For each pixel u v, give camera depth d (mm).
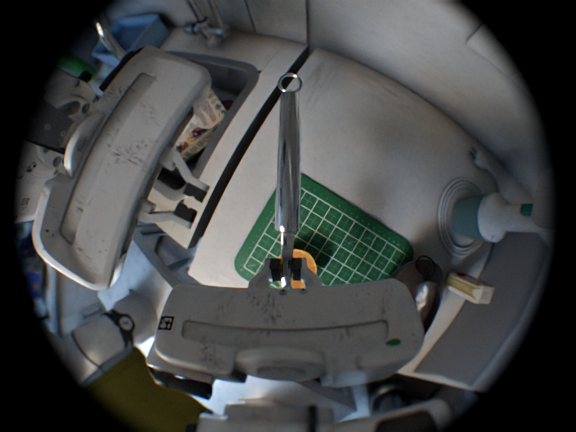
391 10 180
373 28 233
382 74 338
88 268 92
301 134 350
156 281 446
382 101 333
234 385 419
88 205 91
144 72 98
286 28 318
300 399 397
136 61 93
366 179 336
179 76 111
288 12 267
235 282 359
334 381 86
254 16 305
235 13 307
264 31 350
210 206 389
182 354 91
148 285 450
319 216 341
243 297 137
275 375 94
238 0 263
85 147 85
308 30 310
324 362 87
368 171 336
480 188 303
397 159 329
